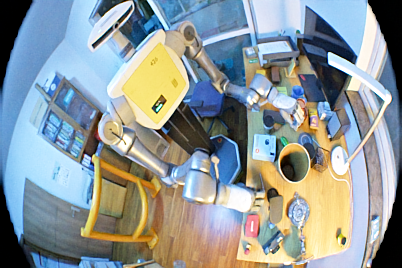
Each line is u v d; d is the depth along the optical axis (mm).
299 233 371
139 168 2187
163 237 1411
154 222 1569
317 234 312
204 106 1356
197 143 1077
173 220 1468
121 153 441
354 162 285
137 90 405
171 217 1498
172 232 1396
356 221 169
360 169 225
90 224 679
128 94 391
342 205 278
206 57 591
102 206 1535
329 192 356
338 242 210
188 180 334
